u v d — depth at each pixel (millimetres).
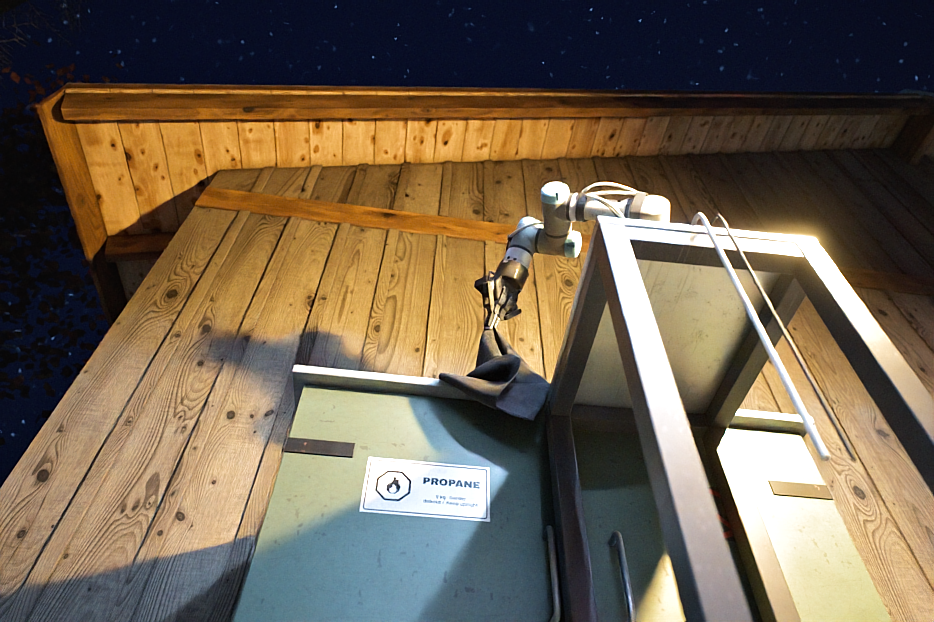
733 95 3289
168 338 1837
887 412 667
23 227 4789
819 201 3234
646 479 1061
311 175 2667
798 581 956
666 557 954
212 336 1881
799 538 1015
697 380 1057
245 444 1608
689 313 958
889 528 1705
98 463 1498
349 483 971
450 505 967
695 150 3453
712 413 1079
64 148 2270
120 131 2385
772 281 917
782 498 1072
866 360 707
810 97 3482
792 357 2213
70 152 2310
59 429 1562
